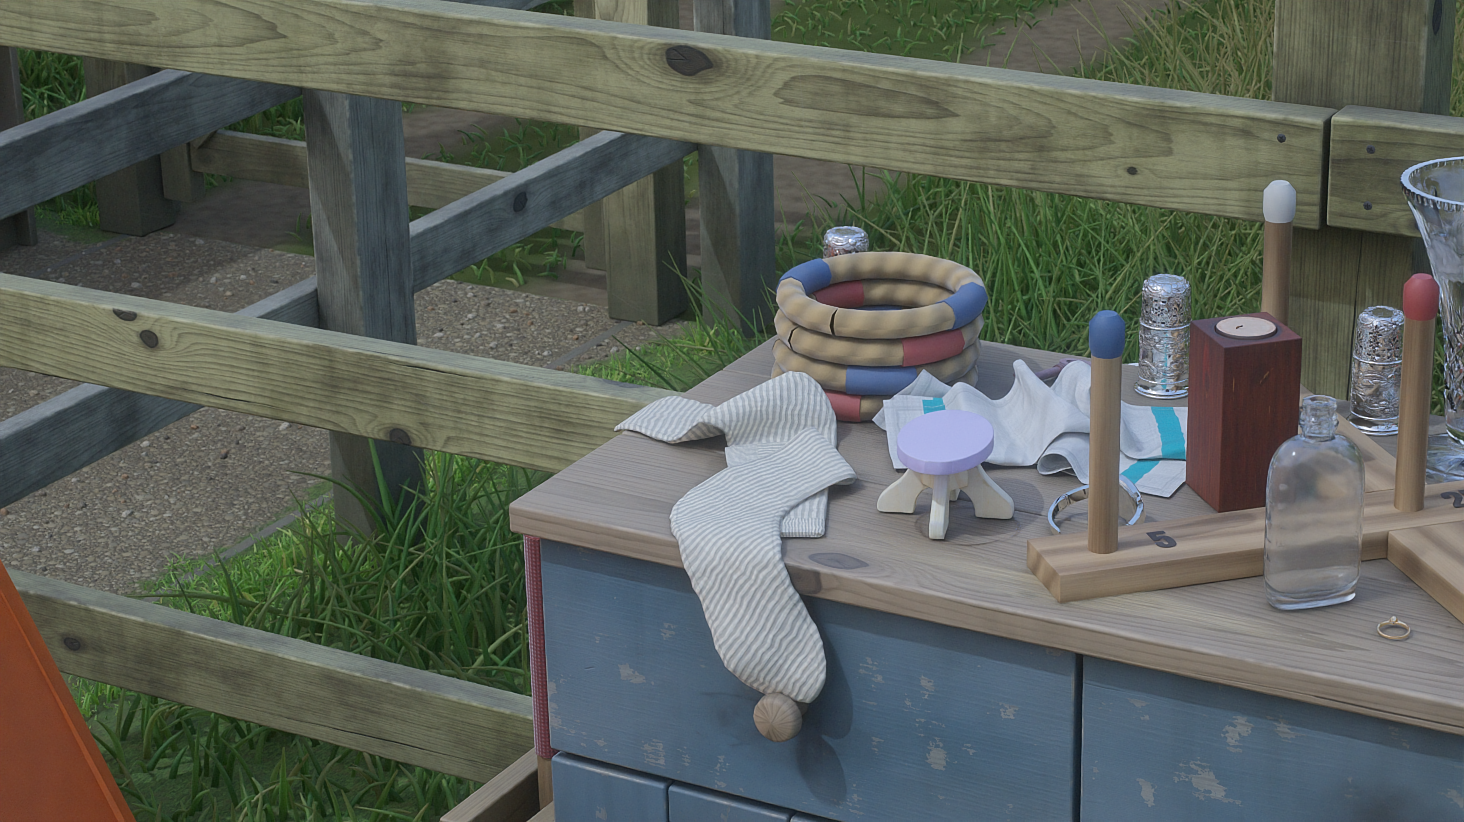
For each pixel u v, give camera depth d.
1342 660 1.829
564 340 5.077
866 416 2.197
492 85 2.695
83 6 2.903
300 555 4.276
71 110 3.680
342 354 2.884
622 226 5.094
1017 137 2.453
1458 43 5.929
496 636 3.926
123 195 5.632
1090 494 1.923
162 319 2.985
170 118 3.812
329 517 4.060
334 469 4.218
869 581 1.954
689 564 2.008
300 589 3.825
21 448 3.671
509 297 5.284
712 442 2.175
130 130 3.750
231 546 4.325
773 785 2.065
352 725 3.037
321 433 4.717
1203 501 2.056
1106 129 2.411
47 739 2.380
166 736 3.739
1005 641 1.934
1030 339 4.429
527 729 2.923
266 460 4.620
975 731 1.968
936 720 1.980
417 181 5.360
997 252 4.596
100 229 5.698
